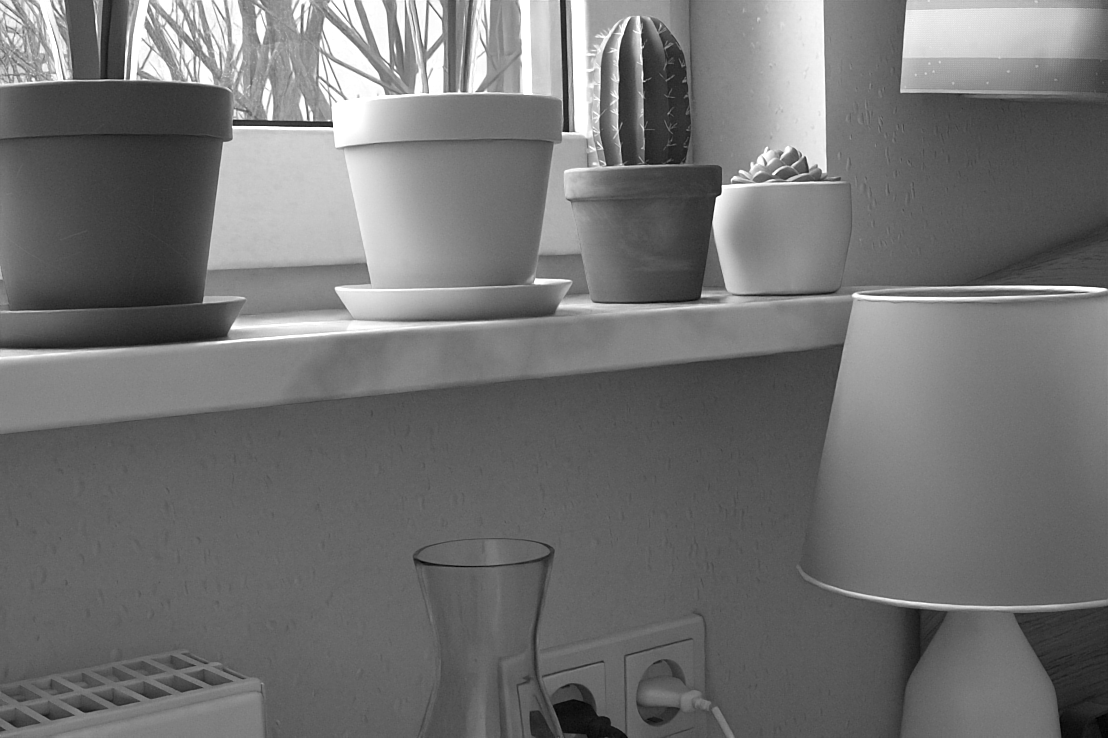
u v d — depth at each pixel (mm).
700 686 971
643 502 946
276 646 793
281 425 789
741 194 942
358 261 930
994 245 1153
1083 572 776
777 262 938
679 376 959
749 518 1004
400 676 841
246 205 880
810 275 941
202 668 693
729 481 991
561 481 905
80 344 660
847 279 1052
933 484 789
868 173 1061
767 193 933
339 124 800
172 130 665
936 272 1112
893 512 800
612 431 927
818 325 909
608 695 924
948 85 998
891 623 1099
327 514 808
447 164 774
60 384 628
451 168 775
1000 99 1150
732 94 1093
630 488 939
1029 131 1175
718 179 902
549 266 1044
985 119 1140
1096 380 797
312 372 700
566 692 915
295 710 802
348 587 818
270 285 914
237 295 901
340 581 815
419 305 777
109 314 654
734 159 1096
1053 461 780
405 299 777
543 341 782
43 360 623
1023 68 968
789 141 1056
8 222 671
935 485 789
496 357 764
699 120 1119
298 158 899
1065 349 790
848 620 1070
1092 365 797
